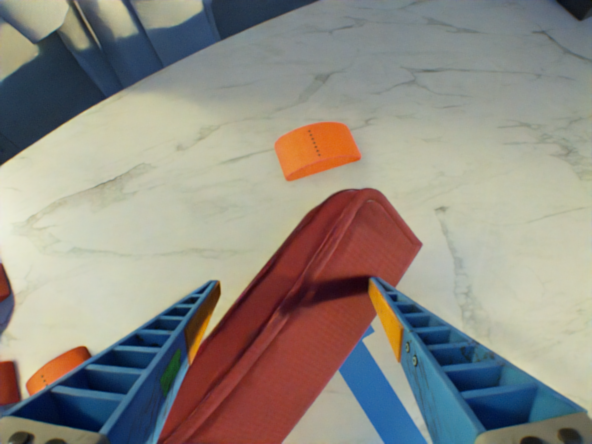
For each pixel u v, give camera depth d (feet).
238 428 0.463
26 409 0.212
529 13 0.885
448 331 0.349
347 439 0.559
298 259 0.502
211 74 0.830
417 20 0.870
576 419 0.185
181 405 0.433
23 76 1.223
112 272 0.675
